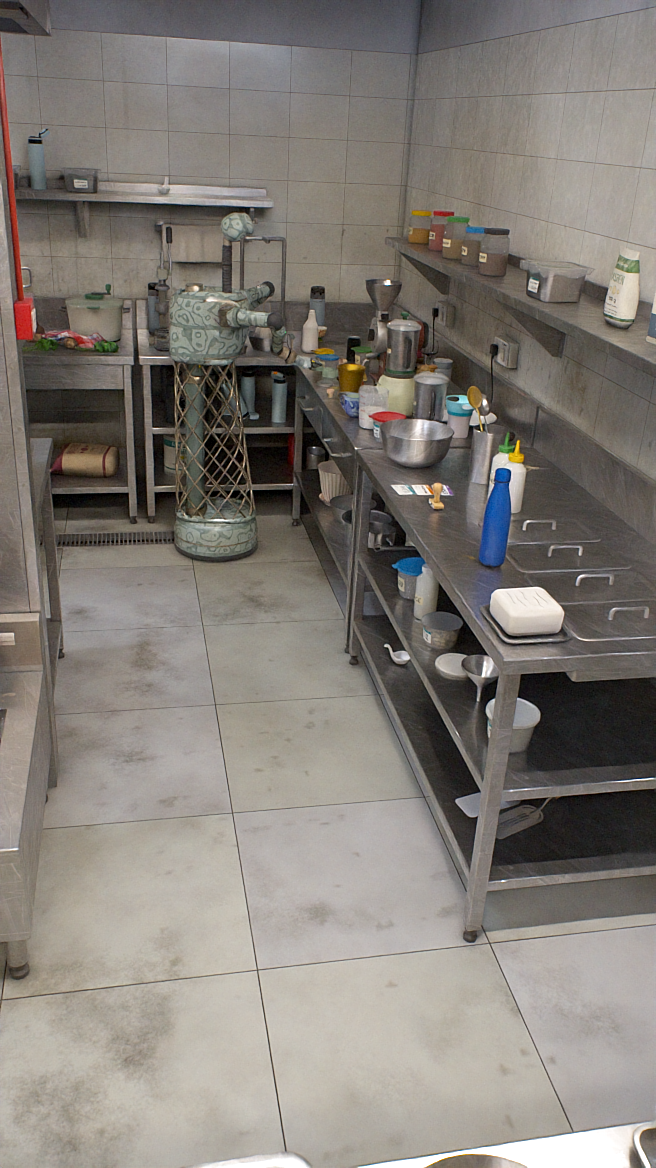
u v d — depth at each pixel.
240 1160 0.981
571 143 3.173
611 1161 1.070
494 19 3.780
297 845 2.766
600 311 2.795
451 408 3.511
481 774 2.316
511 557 2.567
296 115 4.796
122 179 4.775
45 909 2.499
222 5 4.532
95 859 2.675
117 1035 2.169
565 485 3.135
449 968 2.388
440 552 2.586
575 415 3.219
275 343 4.032
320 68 4.725
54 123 4.614
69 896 2.544
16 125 4.588
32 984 2.284
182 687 3.502
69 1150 1.926
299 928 2.482
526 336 3.591
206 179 4.847
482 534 2.485
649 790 2.753
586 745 2.449
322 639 3.879
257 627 3.945
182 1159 1.920
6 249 2.262
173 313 4.109
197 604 4.105
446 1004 2.289
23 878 2.137
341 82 4.770
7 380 2.393
